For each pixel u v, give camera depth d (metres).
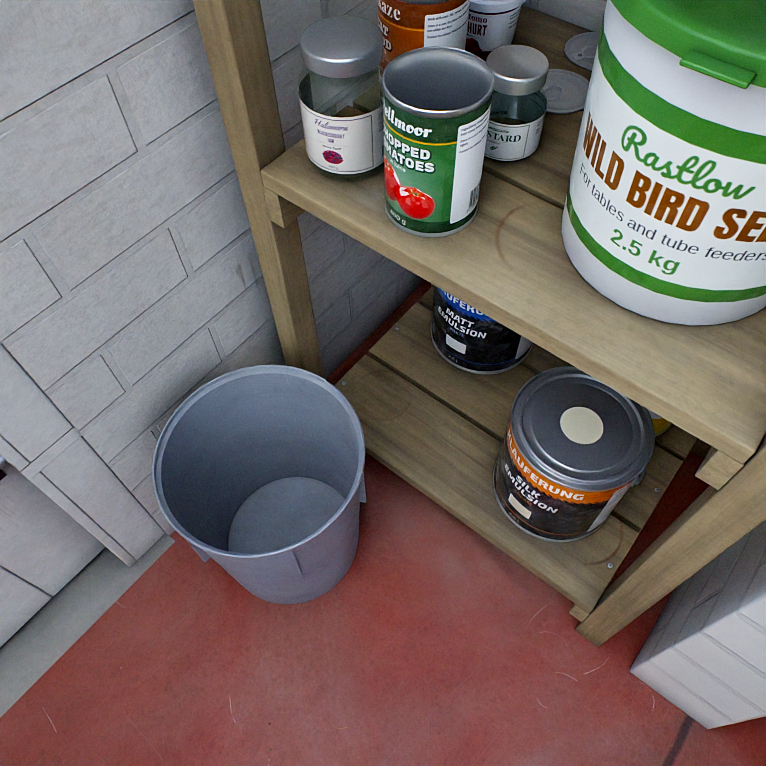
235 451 0.835
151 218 0.574
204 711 0.781
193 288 0.667
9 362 0.540
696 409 0.421
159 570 0.874
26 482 0.693
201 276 0.667
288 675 0.801
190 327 0.697
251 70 0.490
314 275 0.841
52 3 0.415
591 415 0.699
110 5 0.445
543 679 0.793
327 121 0.493
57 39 0.429
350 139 0.505
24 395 0.571
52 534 0.773
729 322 0.458
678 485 0.926
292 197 0.550
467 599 0.846
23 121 0.440
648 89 0.342
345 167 0.527
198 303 0.686
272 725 0.772
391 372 0.920
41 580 0.804
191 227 0.619
